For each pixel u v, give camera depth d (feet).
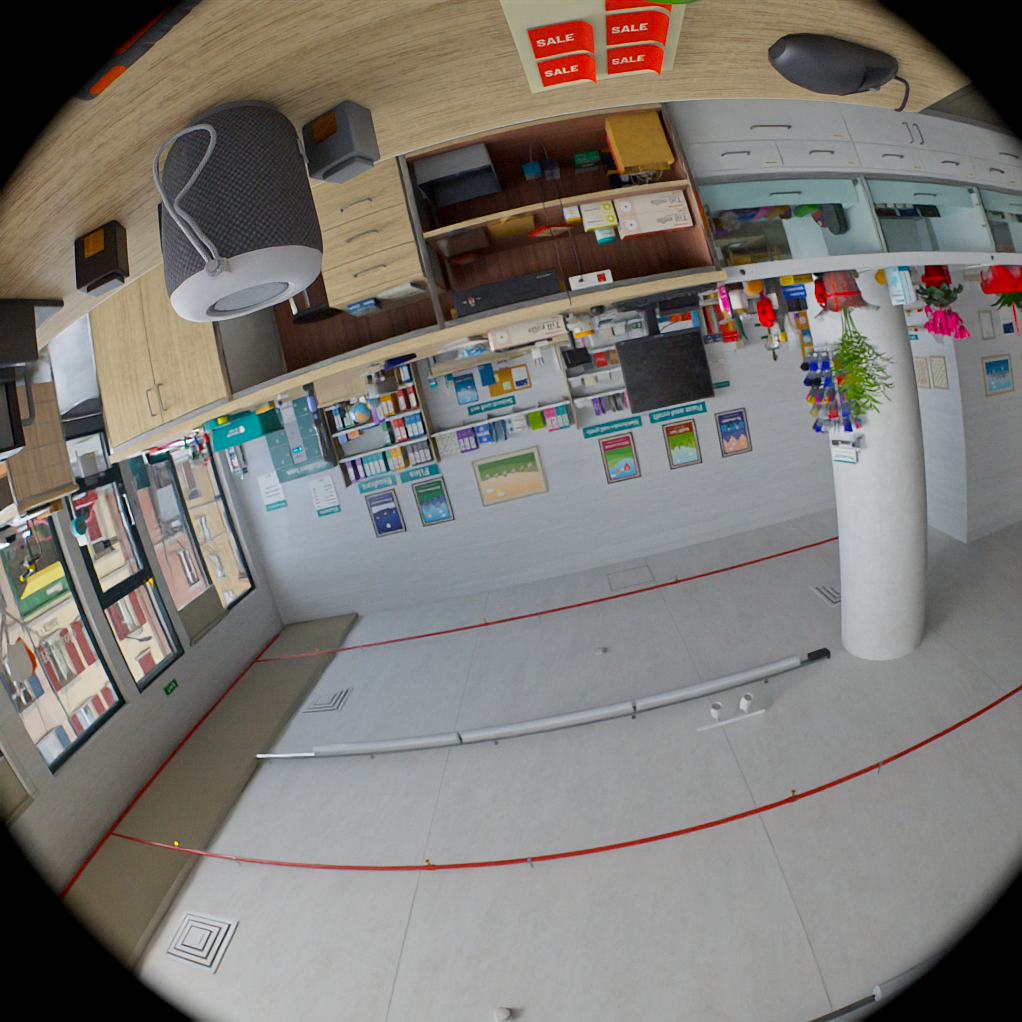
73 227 0.803
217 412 7.179
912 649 13.526
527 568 28.082
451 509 27.422
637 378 8.540
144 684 17.063
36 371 8.729
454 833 12.141
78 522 9.839
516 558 27.974
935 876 6.329
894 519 12.640
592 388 25.740
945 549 18.327
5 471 7.947
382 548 28.085
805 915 7.081
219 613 23.866
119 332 6.930
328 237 6.652
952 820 7.372
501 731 15.436
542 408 25.231
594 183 8.232
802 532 24.936
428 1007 6.878
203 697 20.481
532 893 9.752
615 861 10.188
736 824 10.186
